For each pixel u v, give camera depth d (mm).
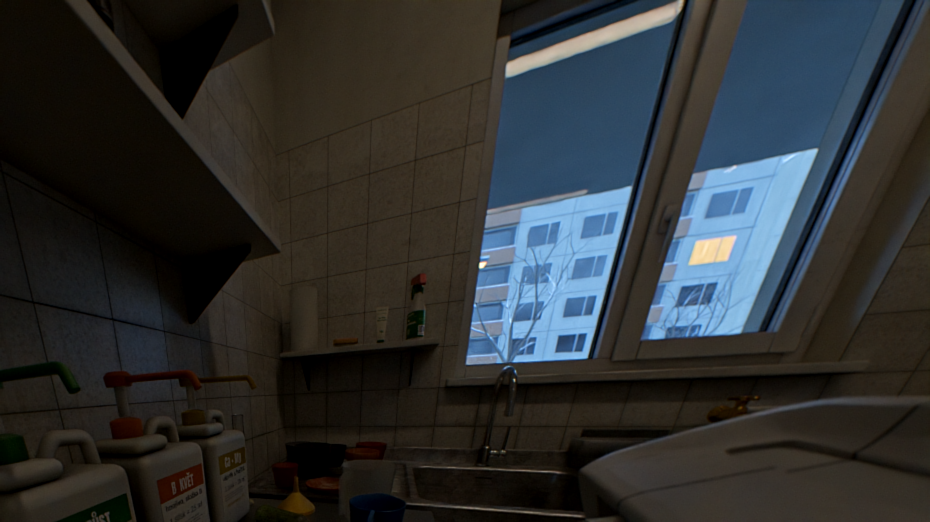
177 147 367
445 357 1142
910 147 655
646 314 929
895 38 621
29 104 294
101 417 548
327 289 1212
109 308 534
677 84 757
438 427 1238
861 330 731
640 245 893
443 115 901
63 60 257
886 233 688
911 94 622
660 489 106
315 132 1041
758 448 105
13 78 267
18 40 238
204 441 626
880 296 701
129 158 377
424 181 978
